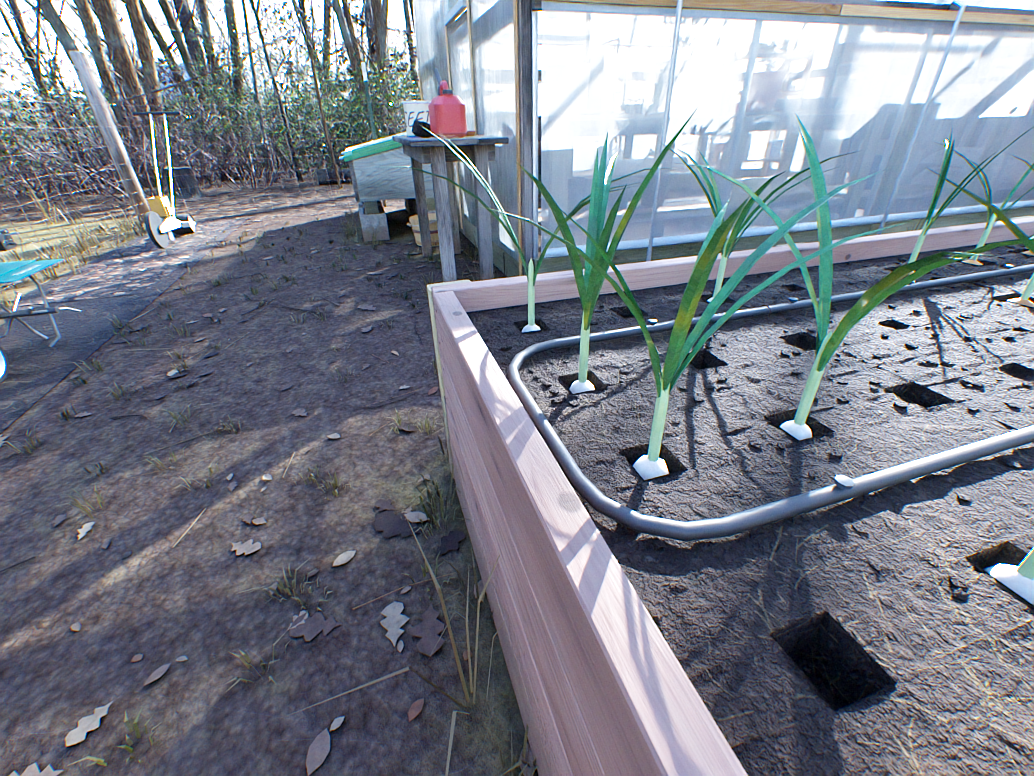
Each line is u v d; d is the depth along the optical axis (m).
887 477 0.432
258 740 0.658
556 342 0.715
